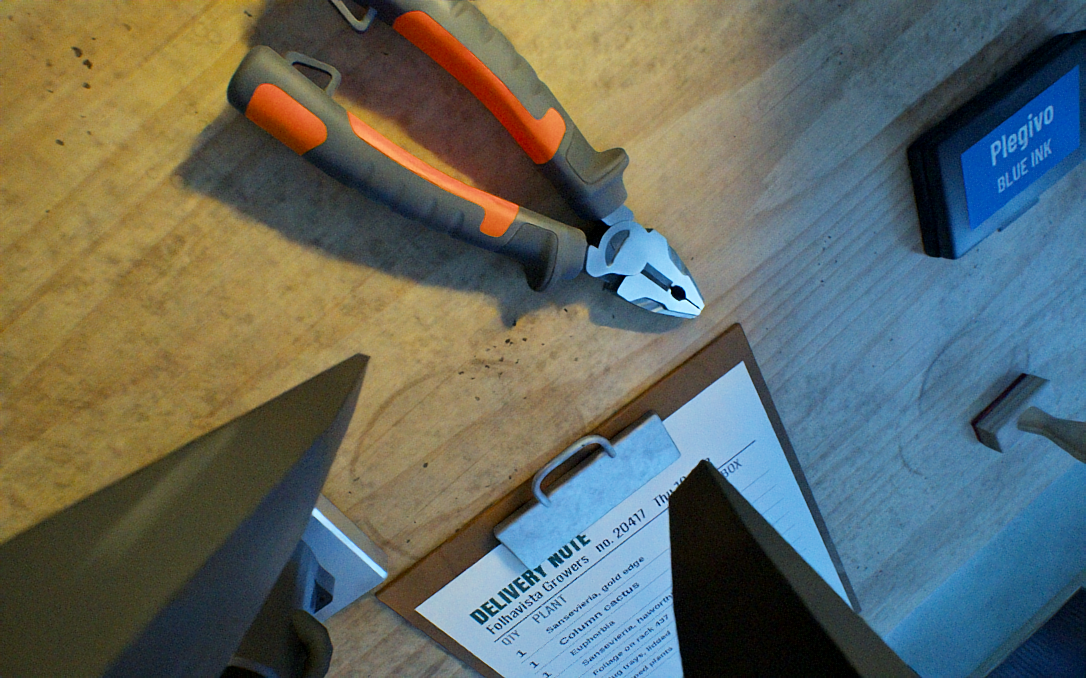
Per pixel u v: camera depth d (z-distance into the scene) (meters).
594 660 0.294
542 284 0.182
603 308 0.218
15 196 0.142
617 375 0.233
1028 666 2.831
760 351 0.257
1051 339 0.344
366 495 0.211
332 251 0.174
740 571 0.059
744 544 0.059
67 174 0.144
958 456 0.357
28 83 0.135
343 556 0.200
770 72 0.205
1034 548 2.493
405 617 0.237
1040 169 0.255
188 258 0.161
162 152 0.149
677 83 0.194
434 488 0.221
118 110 0.142
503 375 0.213
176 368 0.170
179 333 0.167
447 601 0.241
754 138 0.213
